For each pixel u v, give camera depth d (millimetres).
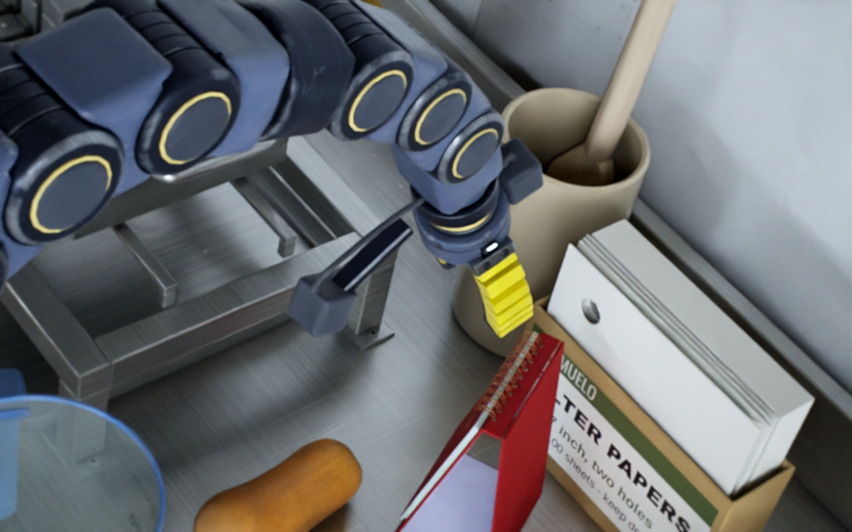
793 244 1319
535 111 1330
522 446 1178
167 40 653
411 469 1288
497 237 936
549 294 1325
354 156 1511
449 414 1331
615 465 1241
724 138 1337
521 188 940
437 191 868
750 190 1335
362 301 1337
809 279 1319
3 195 609
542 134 1351
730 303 1340
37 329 1194
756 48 1280
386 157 1517
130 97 631
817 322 1328
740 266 1372
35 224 625
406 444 1303
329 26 718
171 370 1300
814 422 1311
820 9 1220
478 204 903
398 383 1343
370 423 1311
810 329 1336
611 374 1220
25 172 608
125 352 1187
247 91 676
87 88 628
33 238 631
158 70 640
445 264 1031
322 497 1207
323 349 1352
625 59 1261
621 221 1232
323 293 892
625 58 1261
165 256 1383
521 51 1491
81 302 1335
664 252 1377
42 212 620
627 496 1243
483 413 1139
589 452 1260
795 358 1312
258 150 1209
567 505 1292
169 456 1256
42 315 1196
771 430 1138
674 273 1205
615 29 1390
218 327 1232
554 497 1295
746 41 1285
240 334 1324
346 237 1302
